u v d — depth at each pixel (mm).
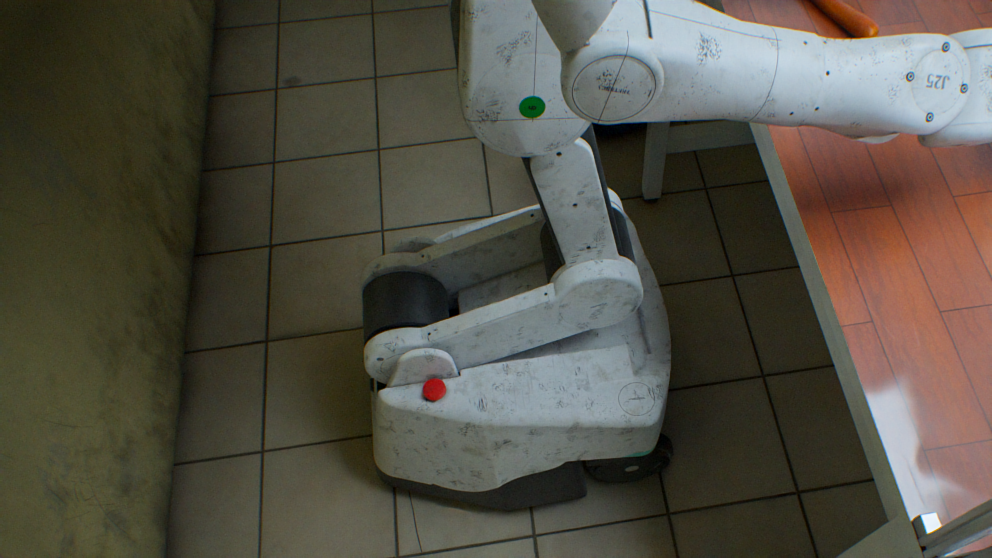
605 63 534
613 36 523
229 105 2018
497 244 1201
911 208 816
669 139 1661
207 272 1769
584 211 969
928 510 661
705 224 1833
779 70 583
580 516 1498
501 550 1467
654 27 539
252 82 2058
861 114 618
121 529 1327
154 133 1685
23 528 1092
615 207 1152
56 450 1188
